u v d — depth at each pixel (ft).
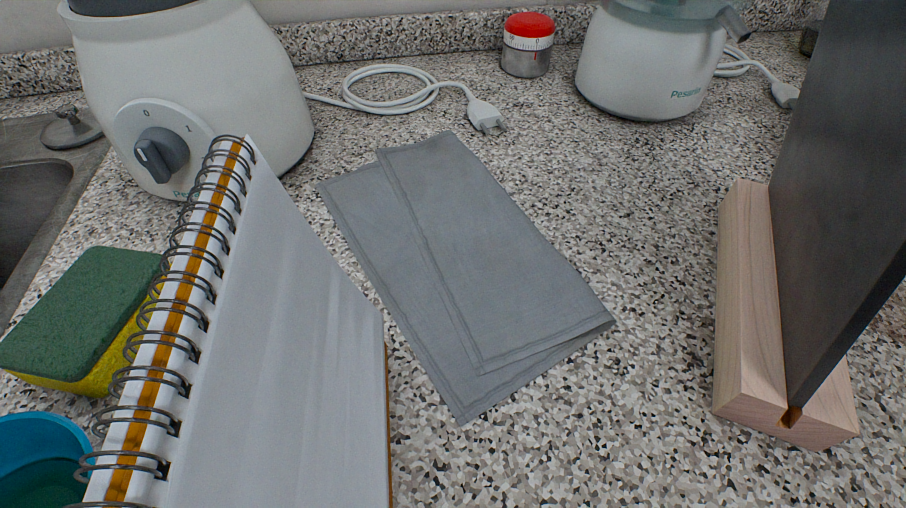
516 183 1.243
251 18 1.038
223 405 0.330
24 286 0.979
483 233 1.085
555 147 1.364
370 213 1.151
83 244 1.080
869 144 0.536
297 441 0.427
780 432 0.745
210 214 0.396
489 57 1.802
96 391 0.785
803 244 0.741
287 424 0.416
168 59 0.908
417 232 1.092
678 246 1.079
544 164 1.304
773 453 0.744
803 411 0.686
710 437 0.765
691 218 1.148
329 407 0.515
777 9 1.946
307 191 1.218
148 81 0.917
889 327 0.917
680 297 0.973
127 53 0.884
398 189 1.212
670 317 0.937
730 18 1.127
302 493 0.411
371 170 1.265
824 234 0.650
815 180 0.725
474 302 0.955
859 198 0.545
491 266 1.024
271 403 0.398
